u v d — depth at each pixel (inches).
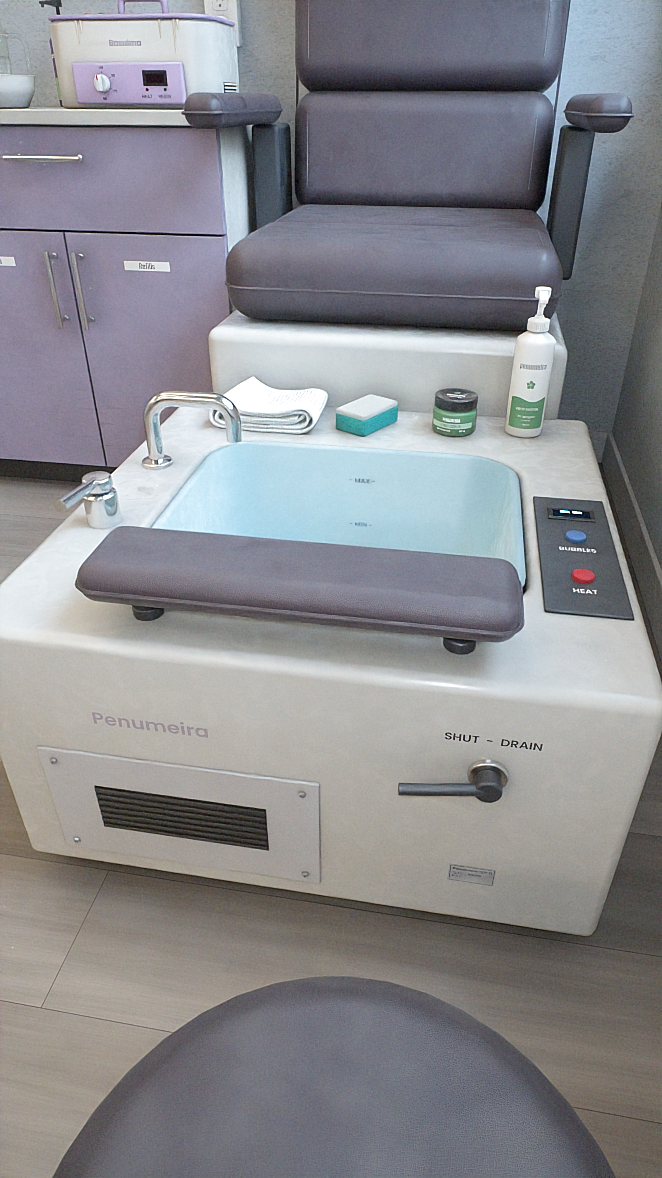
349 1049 17.34
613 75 63.35
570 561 33.54
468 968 34.18
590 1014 32.47
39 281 63.75
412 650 28.37
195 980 33.69
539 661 27.83
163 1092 16.61
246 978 33.77
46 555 34.18
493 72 57.68
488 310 47.06
